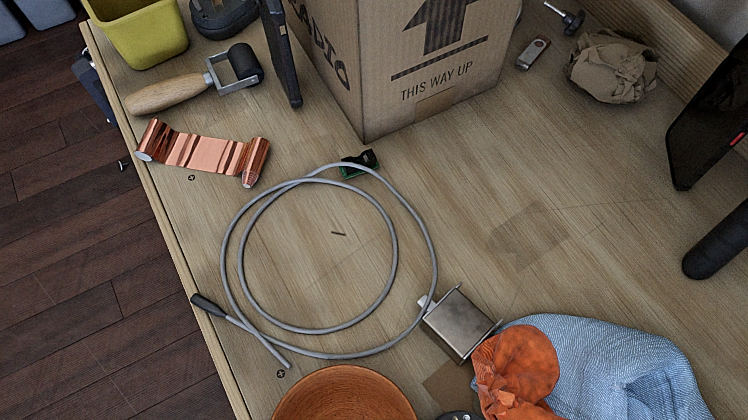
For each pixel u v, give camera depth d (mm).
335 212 548
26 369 1366
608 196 551
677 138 555
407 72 514
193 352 1379
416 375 471
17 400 1331
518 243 528
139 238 1533
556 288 506
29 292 1463
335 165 548
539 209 545
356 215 546
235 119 606
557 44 650
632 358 413
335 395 445
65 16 1921
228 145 587
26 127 1725
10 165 1657
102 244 1526
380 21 439
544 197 552
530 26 664
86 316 1428
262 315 496
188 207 554
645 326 488
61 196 1602
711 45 552
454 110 606
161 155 579
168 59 647
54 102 1771
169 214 550
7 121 1737
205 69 641
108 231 1545
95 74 1210
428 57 511
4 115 1749
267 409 460
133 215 1568
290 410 426
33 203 1593
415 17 455
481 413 456
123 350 1384
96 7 638
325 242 533
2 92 1794
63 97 1780
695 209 542
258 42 660
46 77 1822
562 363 457
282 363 478
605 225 536
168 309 1433
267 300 506
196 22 649
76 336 1404
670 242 526
